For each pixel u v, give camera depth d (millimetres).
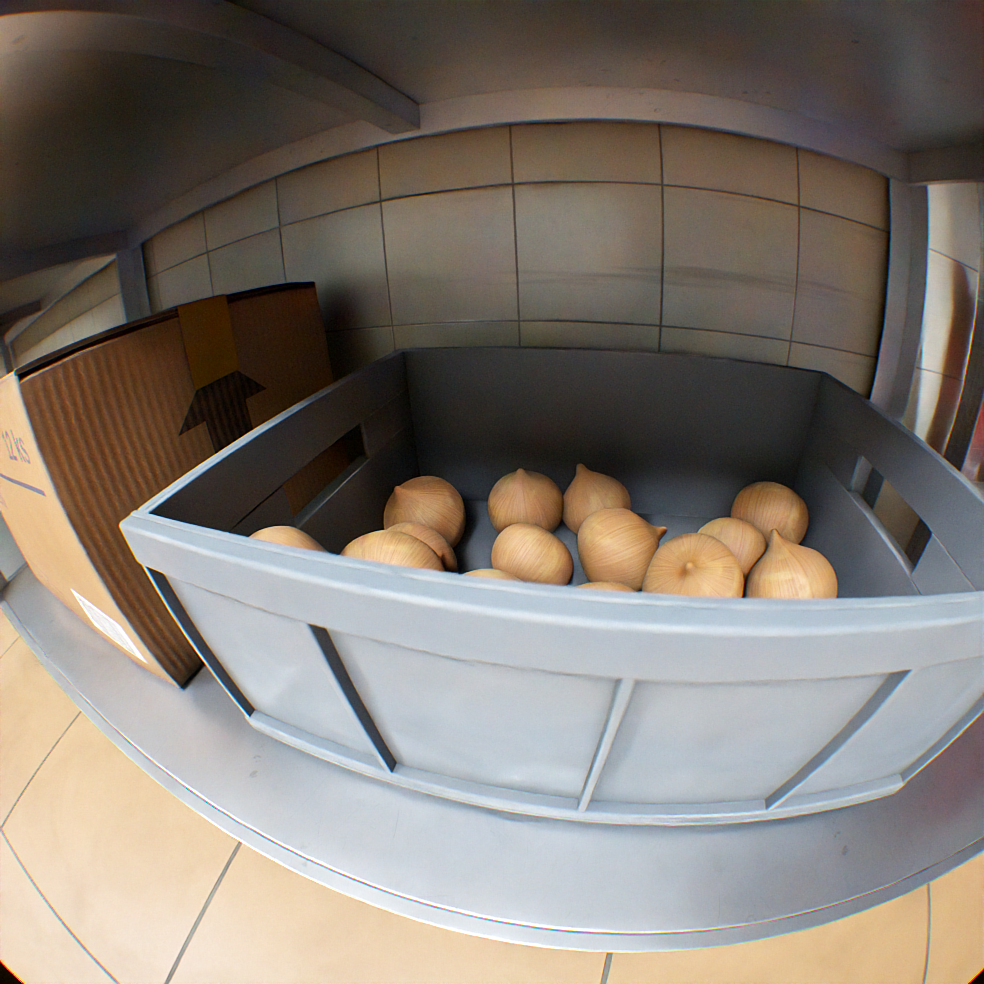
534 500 344
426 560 238
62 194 196
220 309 253
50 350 663
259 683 178
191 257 469
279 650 150
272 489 221
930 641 69
